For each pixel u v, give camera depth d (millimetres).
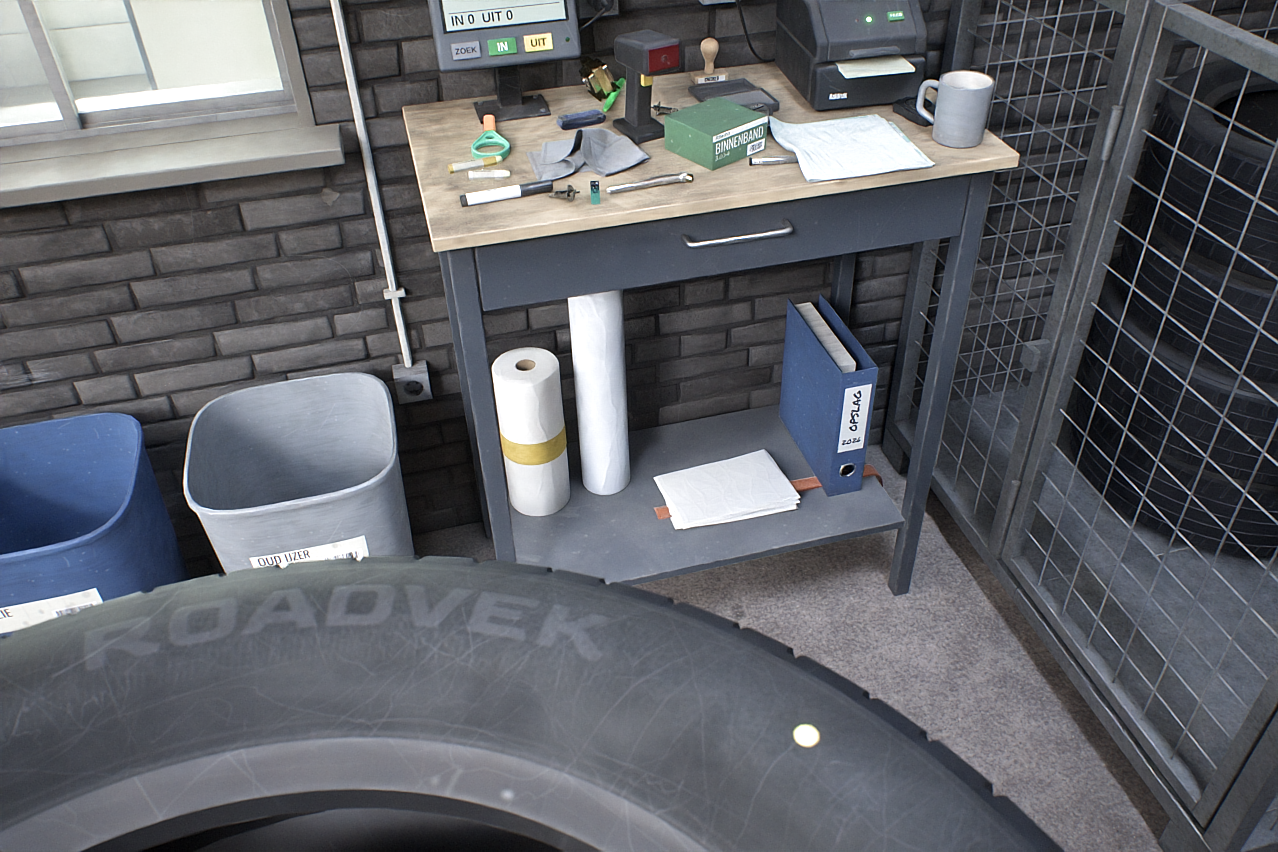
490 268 1504
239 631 426
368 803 417
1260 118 2170
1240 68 2041
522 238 1454
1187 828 1698
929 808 357
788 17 1779
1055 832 1808
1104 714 1870
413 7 1719
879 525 2099
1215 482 2048
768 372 2399
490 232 1436
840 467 2123
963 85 1620
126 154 1713
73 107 1752
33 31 1665
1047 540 2194
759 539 2076
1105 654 1957
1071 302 1753
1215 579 2098
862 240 1646
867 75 1659
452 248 1436
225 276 1912
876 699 410
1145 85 1493
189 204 1816
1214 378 1938
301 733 422
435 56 1774
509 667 415
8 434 1930
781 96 1792
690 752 387
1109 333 2115
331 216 1897
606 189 1526
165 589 463
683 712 392
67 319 1887
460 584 445
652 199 1498
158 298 1905
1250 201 1751
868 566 2310
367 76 1765
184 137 1763
